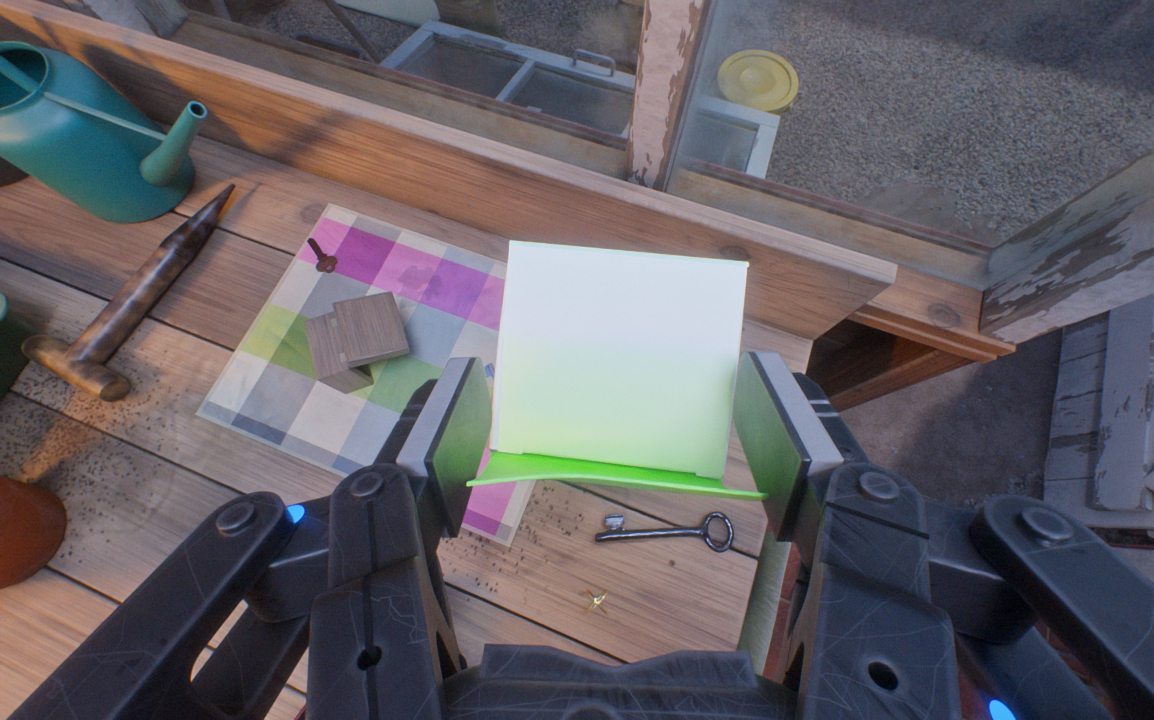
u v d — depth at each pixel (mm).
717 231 377
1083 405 1263
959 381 1391
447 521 89
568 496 437
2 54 450
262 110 464
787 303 434
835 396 665
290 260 519
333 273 511
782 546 504
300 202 542
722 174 484
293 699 392
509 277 119
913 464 1321
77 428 465
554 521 431
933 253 452
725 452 124
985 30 1810
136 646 54
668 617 406
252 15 1899
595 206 406
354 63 543
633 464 124
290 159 539
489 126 508
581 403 123
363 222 530
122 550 430
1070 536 57
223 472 449
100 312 503
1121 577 54
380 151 453
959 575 62
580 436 124
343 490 73
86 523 438
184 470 452
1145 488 1030
